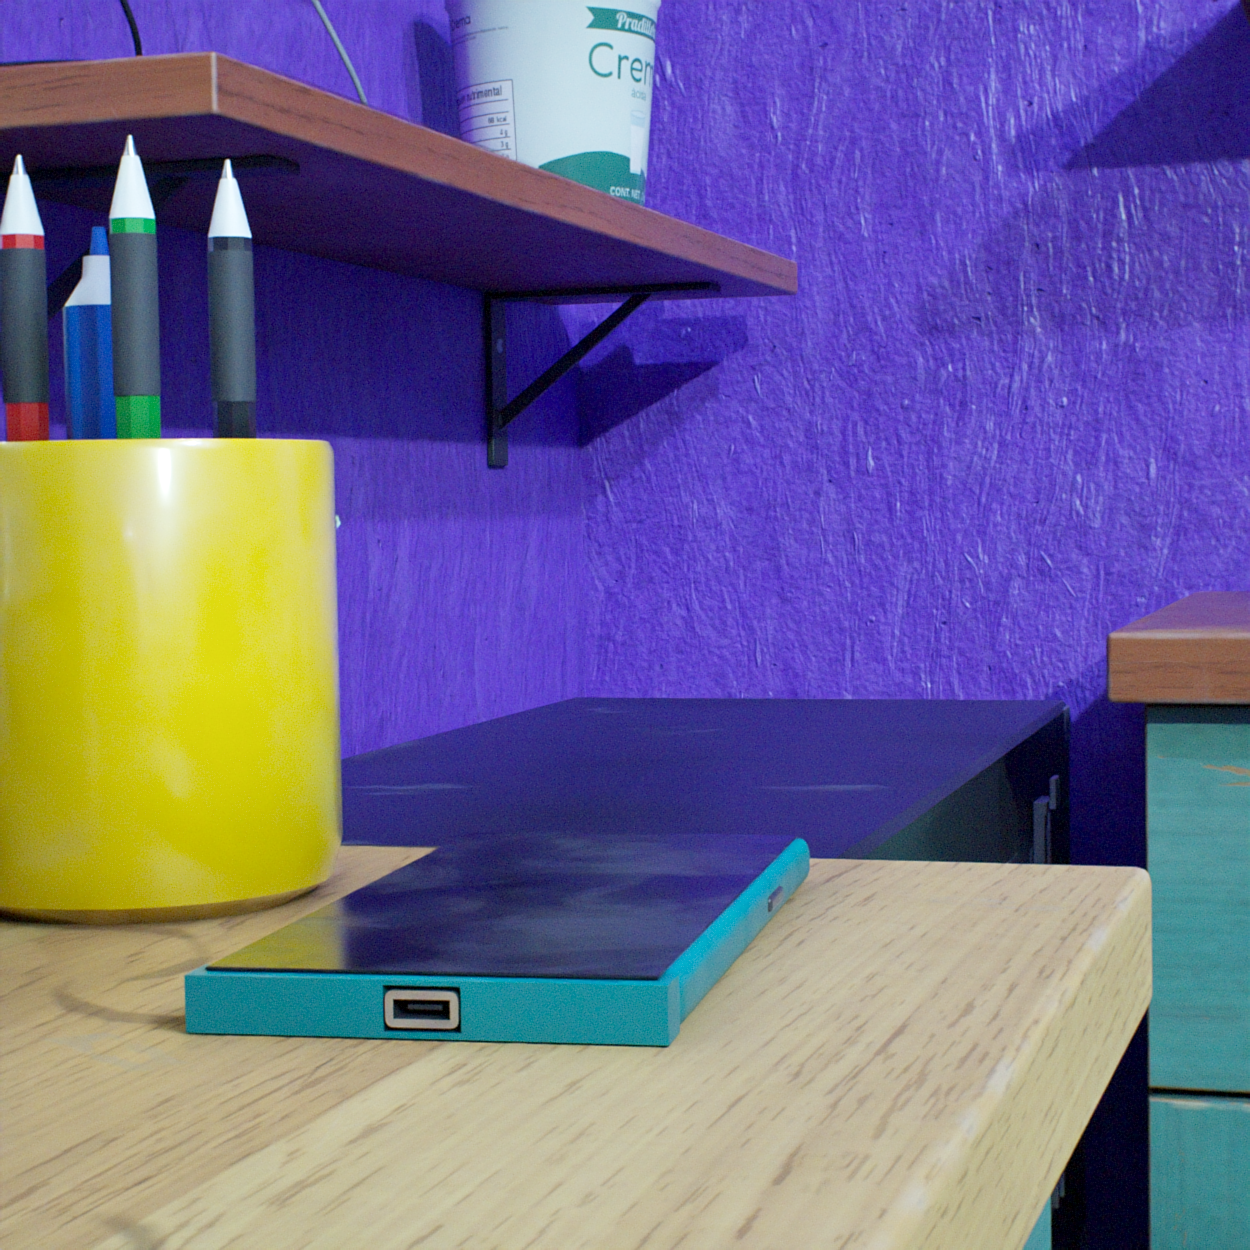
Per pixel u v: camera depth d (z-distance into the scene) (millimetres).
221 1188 290
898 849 878
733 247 1349
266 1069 351
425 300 1350
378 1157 302
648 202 1579
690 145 1568
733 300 1565
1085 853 1517
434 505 1362
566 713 1346
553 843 505
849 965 421
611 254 1225
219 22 1118
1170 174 1480
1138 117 1484
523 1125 317
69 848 467
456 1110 325
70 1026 382
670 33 1569
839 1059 351
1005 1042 360
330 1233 271
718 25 1559
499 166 1005
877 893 497
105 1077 348
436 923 411
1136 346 1492
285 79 815
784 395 1559
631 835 515
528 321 1507
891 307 1535
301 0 1201
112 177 879
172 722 468
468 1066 350
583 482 1602
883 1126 313
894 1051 355
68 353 501
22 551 466
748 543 1571
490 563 1444
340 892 510
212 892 474
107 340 498
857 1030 370
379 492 1290
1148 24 1480
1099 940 446
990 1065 345
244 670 475
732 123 1559
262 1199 285
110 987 413
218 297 515
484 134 1278
